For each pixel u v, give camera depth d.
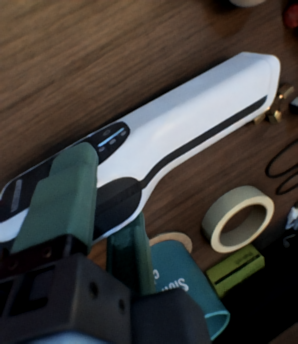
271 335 0.438
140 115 0.156
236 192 0.284
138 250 0.146
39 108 0.157
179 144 0.150
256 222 0.326
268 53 0.204
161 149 0.146
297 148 0.296
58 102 0.160
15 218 0.130
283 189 0.337
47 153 0.176
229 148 0.249
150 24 0.156
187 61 0.179
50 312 0.058
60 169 0.126
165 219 0.271
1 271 0.081
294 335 0.249
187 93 0.154
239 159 0.264
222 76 0.154
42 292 0.068
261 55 0.156
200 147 0.160
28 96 0.151
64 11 0.135
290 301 0.460
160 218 0.267
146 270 0.140
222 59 0.190
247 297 0.495
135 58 0.164
